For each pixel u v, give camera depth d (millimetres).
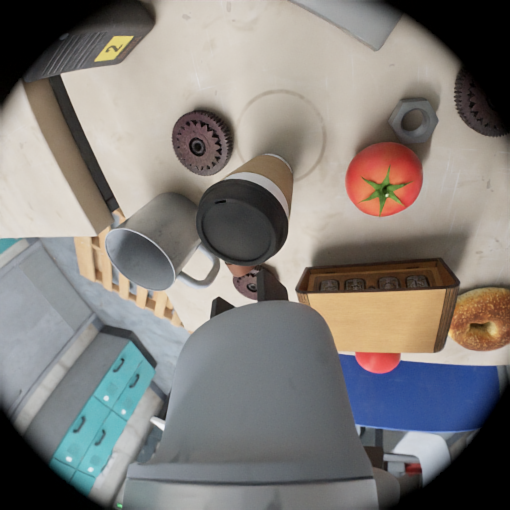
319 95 190
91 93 241
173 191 292
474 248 224
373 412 417
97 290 2106
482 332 260
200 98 218
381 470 179
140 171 288
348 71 173
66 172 279
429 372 428
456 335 269
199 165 239
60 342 2081
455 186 198
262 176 170
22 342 1762
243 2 162
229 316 92
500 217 197
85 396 1894
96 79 230
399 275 239
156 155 268
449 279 198
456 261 239
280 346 76
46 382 1927
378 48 149
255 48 181
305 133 212
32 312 1853
